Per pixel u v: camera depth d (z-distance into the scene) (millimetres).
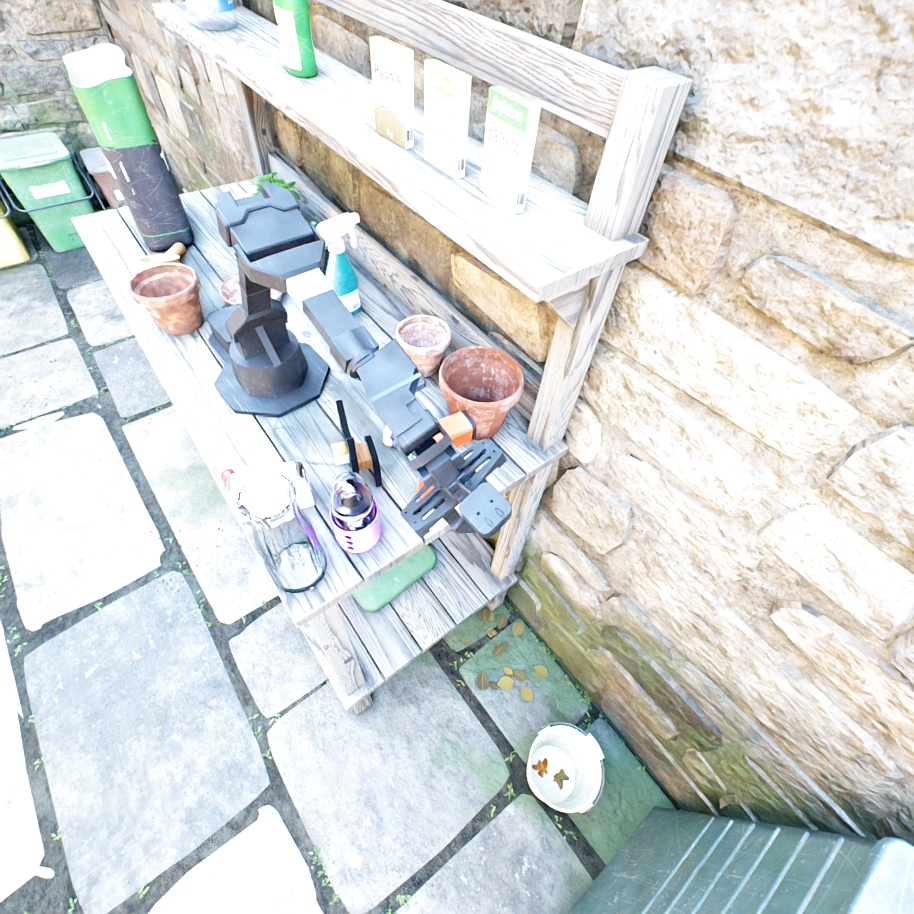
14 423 1899
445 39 678
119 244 1229
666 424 733
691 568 844
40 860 1131
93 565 1572
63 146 2430
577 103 564
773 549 682
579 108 564
